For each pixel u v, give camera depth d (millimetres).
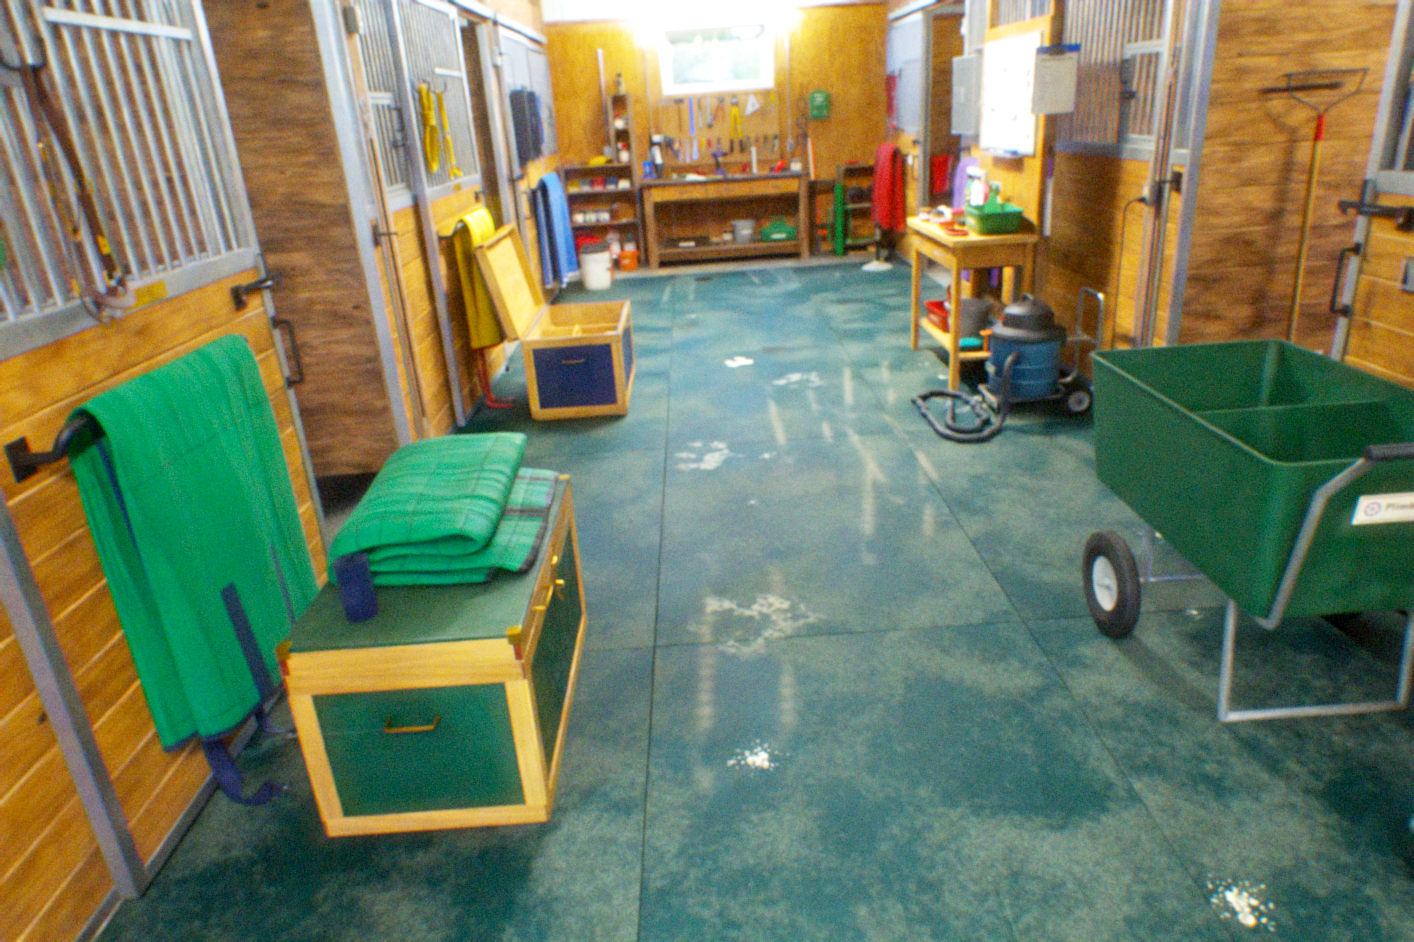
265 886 2095
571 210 10116
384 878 2096
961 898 1944
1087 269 5079
